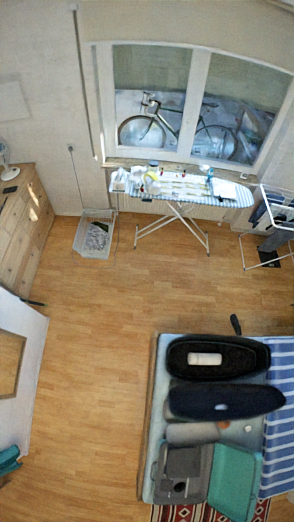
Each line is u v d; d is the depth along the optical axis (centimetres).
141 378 187.0
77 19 84.0
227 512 73.8
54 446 152.3
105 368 191.1
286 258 248.4
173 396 119.0
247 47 87.3
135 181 173.4
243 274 237.7
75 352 197.5
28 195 197.7
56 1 71.2
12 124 157.3
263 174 182.5
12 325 143.3
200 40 90.6
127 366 192.3
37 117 152.8
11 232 177.2
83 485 134.3
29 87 127.3
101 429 163.2
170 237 260.4
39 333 190.5
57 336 204.3
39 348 190.4
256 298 223.6
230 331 207.2
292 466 95.9
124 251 250.7
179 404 112.5
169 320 213.7
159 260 245.6
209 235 262.6
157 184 166.2
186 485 102.5
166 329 209.4
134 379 186.6
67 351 197.6
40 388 178.9
